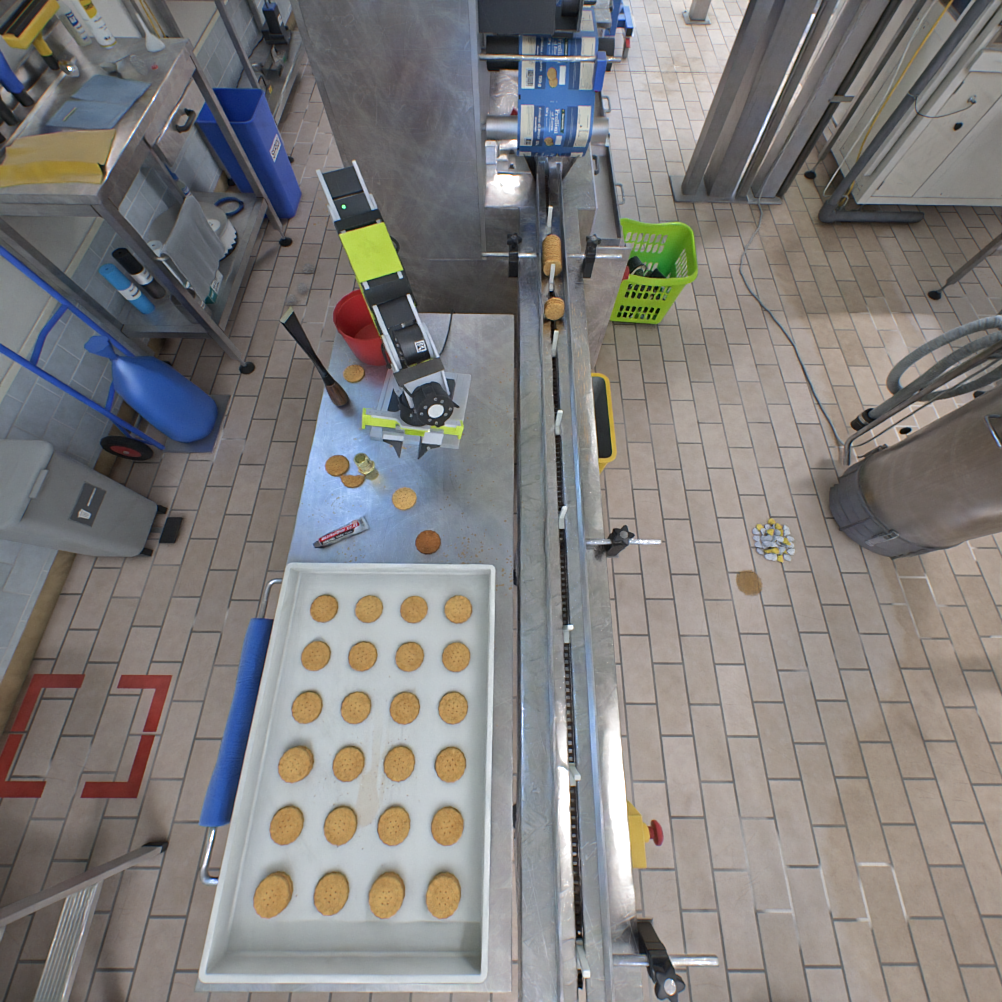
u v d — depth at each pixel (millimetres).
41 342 1416
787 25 1919
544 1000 585
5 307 1481
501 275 1456
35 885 1322
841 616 1670
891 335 2235
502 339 1039
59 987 1093
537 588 805
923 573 1741
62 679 1549
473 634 766
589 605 749
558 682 742
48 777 1432
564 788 681
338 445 919
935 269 2430
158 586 1683
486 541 839
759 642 1628
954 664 1606
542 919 618
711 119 2279
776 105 2186
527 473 898
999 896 1340
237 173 2285
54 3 1468
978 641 1639
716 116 2259
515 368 2121
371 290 603
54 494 1340
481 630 769
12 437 1502
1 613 1475
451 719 707
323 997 1232
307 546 831
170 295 1923
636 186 2689
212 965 574
